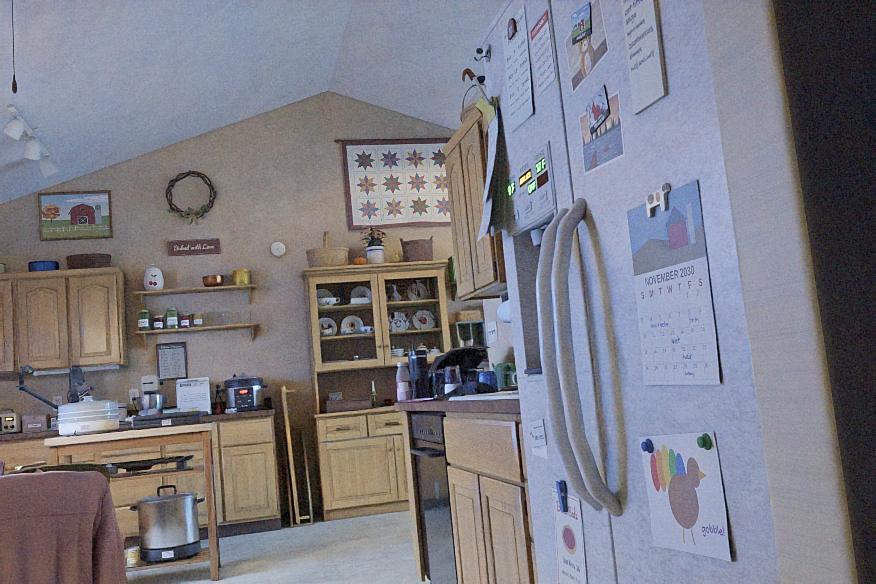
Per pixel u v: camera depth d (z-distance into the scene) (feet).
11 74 15.500
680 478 3.745
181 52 17.733
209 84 20.104
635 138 3.960
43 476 7.151
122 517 19.633
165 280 22.566
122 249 22.412
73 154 20.694
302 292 23.392
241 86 21.129
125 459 19.823
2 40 14.233
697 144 3.442
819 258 2.514
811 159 2.554
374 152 24.363
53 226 22.041
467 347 13.918
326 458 21.516
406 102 23.925
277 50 19.867
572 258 4.791
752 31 2.692
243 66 19.926
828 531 2.490
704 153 3.396
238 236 23.186
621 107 4.078
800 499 2.610
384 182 24.326
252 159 23.570
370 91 23.734
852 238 2.550
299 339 23.195
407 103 23.980
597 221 4.432
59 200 22.163
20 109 17.055
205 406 20.951
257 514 20.359
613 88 4.148
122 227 22.489
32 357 20.545
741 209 2.818
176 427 15.486
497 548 8.618
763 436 2.781
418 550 12.397
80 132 19.551
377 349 22.512
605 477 4.568
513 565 8.125
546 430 5.383
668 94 3.639
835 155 2.578
